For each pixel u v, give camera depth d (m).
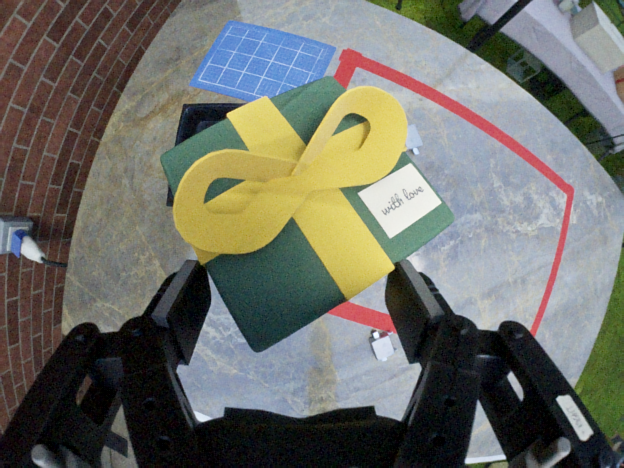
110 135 0.551
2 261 0.511
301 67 0.571
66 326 0.560
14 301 0.587
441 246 0.609
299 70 0.571
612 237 0.662
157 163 0.564
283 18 0.564
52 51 0.438
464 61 0.596
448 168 0.603
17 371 0.582
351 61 0.579
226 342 0.590
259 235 0.099
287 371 0.600
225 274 0.099
